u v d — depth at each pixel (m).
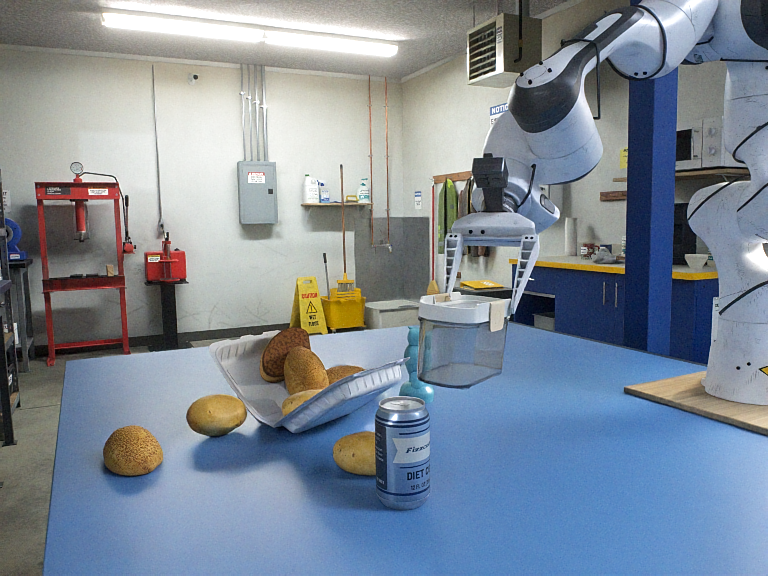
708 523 0.669
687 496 0.736
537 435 0.957
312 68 6.378
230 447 0.928
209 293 6.234
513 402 1.132
